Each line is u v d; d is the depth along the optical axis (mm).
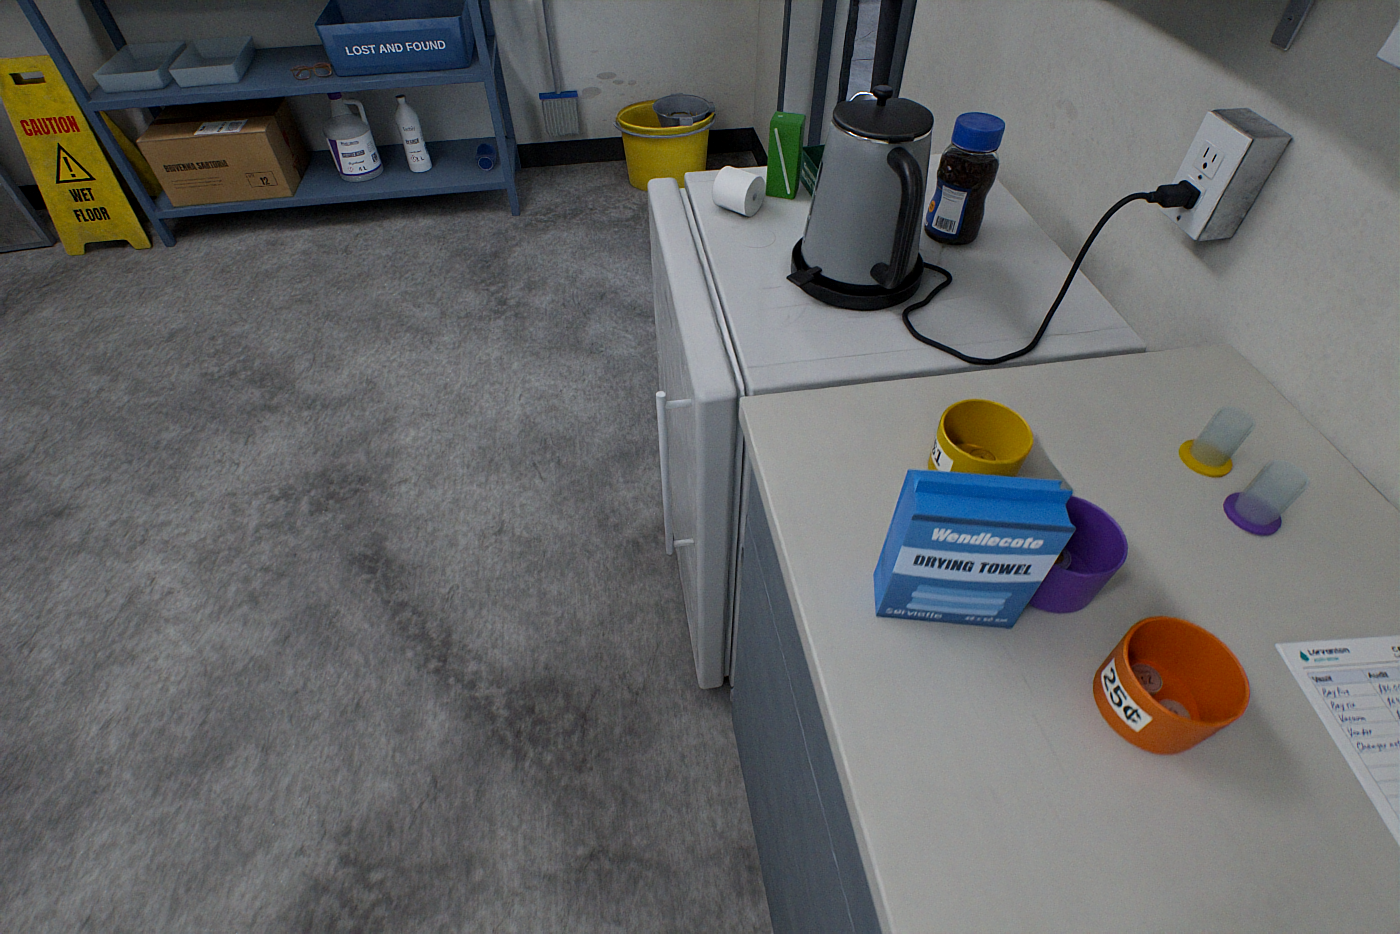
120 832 1295
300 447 1943
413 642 1555
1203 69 813
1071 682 546
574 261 2546
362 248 2607
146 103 2266
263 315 2340
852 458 701
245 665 1517
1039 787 495
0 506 1805
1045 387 769
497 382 2118
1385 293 649
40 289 2446
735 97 2951
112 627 1576
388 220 2739
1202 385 772
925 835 474
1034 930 438
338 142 2539
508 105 2803
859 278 920
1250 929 437
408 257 2566
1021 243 1054
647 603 1620
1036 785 496
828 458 701
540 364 2172
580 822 1312
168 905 1218
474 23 2256
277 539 1738
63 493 1834
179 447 1943
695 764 1382
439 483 1857
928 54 1454
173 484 1855
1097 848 468
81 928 1193
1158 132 891
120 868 1255
